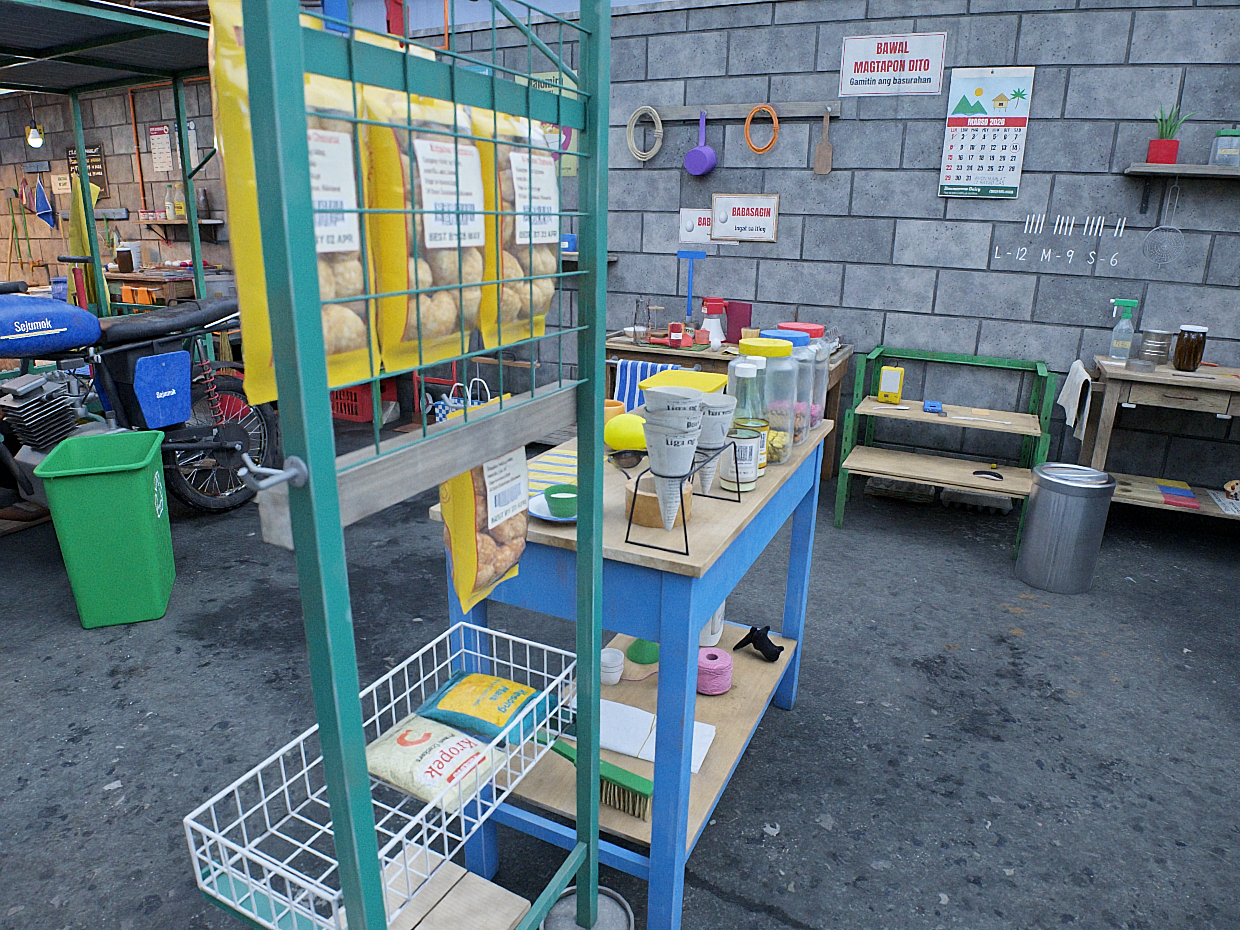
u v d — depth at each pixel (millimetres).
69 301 3717
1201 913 1336
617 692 1666
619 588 1096
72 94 3393
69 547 2137
